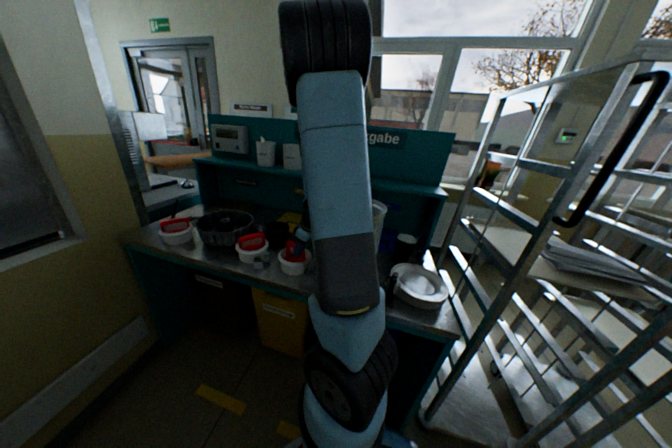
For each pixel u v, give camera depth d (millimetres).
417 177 1060
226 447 899
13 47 573
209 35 2400
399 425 891
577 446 732
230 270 781
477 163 900
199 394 1070
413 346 916
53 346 777
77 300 829
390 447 454
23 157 702
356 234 264
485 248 760
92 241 845
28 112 642
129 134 1168
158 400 1030
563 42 1665
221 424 969
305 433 380
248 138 1249
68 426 856
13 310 663
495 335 1542
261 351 1306
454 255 997
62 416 836
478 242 800
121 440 885
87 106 755
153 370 1152
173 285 1235
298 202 1319
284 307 1092
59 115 690
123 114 1126
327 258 265
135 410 984
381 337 346
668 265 834
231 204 1364
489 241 756
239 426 968
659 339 514
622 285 584
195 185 1547
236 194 1439
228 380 1142
